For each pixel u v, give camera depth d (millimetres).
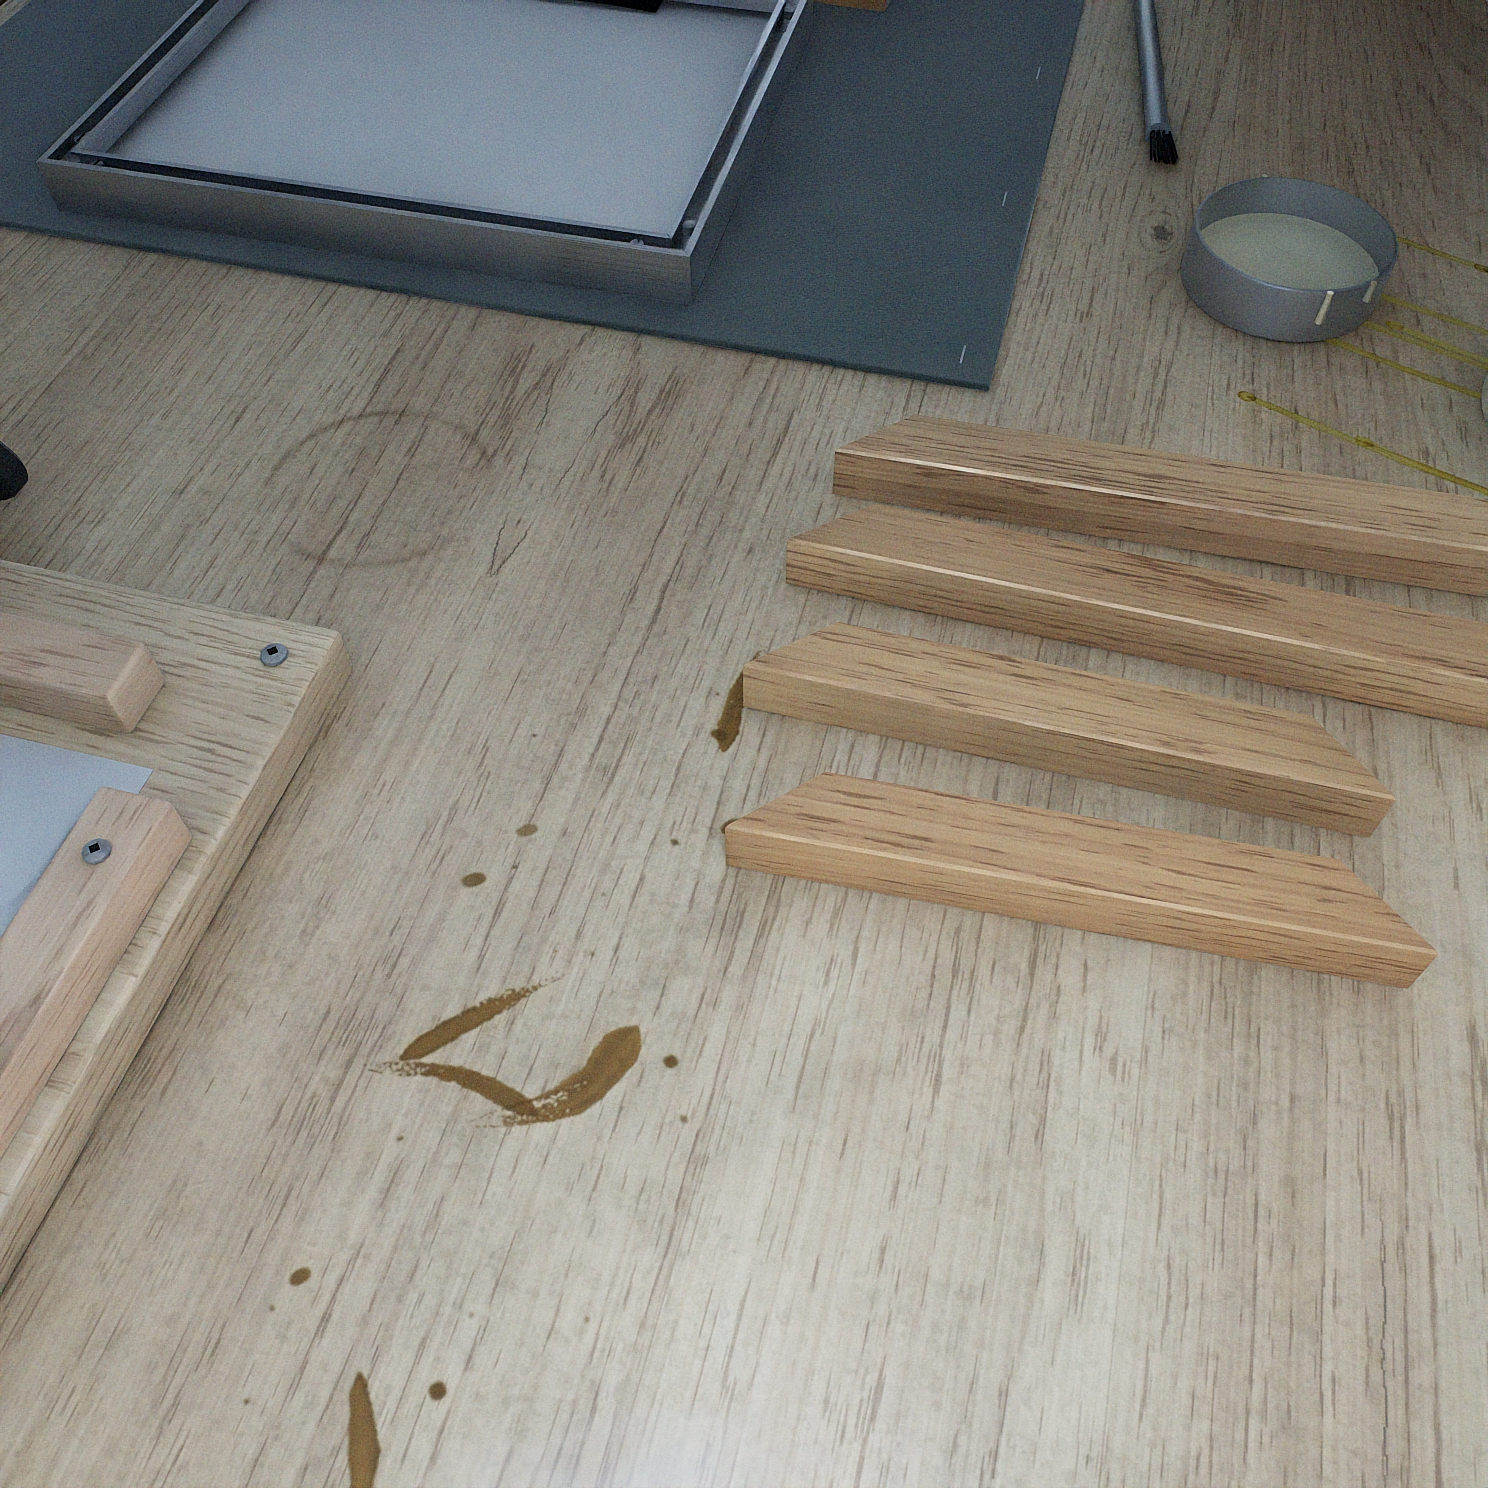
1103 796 370
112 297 503
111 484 444
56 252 520
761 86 546
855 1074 323
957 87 583
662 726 385
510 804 369
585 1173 309
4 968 302
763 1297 293
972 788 372
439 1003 334
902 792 347
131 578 419
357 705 389
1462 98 582
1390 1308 291
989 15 621
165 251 517
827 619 408
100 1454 276
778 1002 334
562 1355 286
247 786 352
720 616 409
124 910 318
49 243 523
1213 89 587
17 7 635
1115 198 539
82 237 522
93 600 390
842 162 549
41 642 358
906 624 407
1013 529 430
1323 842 361
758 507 437
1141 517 417
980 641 403
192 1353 287
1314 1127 315
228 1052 327
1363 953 326
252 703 367
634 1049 327
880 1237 301
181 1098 320
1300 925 324
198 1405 281
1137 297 501
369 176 530
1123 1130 315
